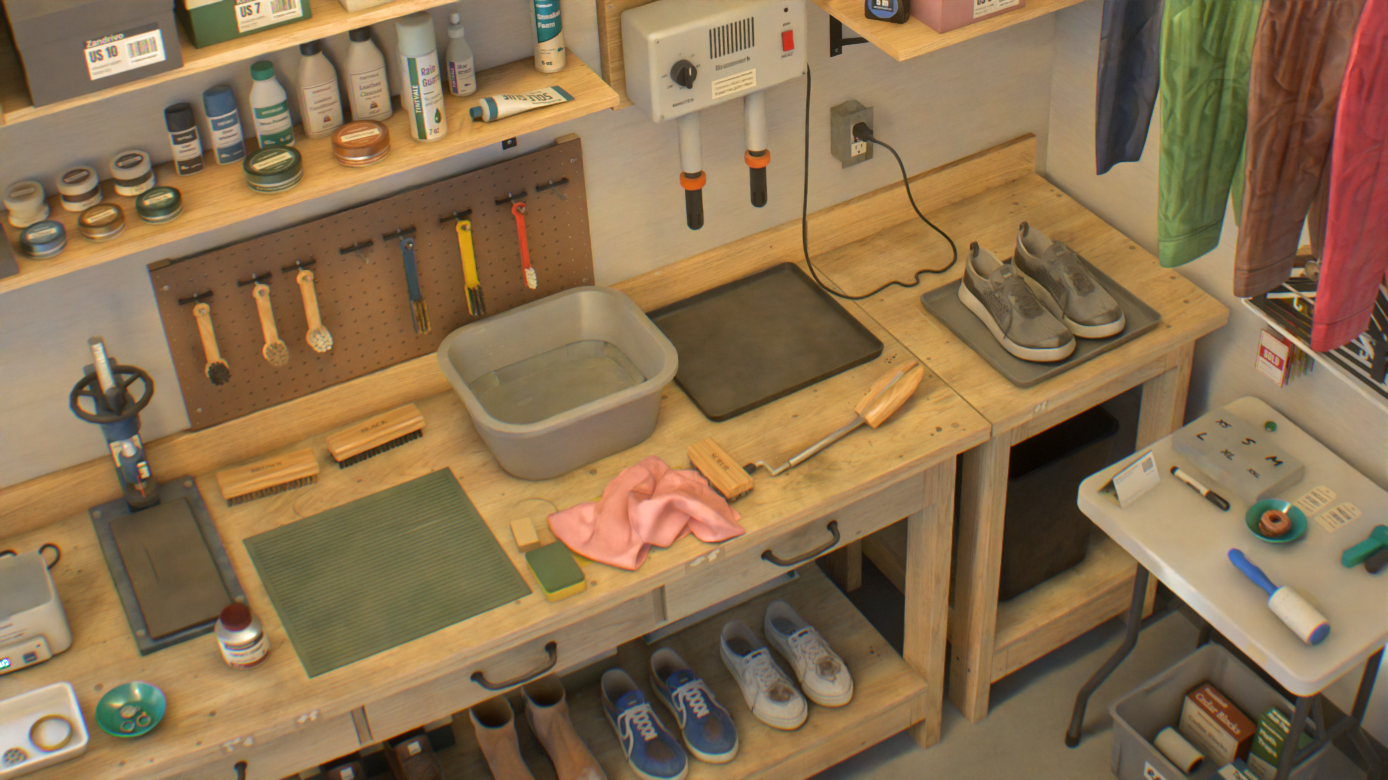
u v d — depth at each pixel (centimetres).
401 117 259.1
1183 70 210.0
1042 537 324.4
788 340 302.0
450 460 274.0
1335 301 197.6
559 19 268.6
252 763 226.1
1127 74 228.5
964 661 320.9
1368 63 184.5
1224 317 306.3
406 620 240.2
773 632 317.4
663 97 274.6
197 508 259.7
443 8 264.6
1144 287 313.5
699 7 277.2
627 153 295.2
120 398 232.0
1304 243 291.4
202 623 236.0
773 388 289.8
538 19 267.1
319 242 265.2
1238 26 210.4
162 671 229.0
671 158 300.9
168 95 244.4
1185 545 272.3
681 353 299.2
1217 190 221.7
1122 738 303.2
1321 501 279.5
